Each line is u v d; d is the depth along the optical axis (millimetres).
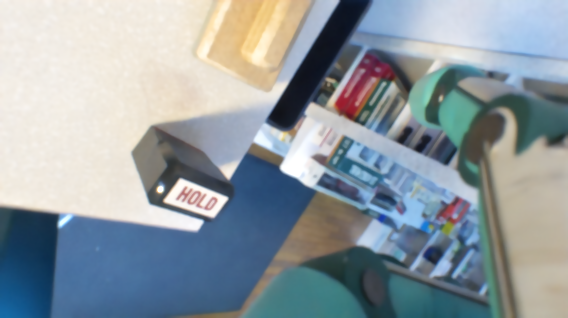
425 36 692
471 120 58
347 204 2052
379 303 54
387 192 1367
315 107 883
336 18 433
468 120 59
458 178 554
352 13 414
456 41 640
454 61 656
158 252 1276
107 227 1090
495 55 589
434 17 606
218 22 176
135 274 1256
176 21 181
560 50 502
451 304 65
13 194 172
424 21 639
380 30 793
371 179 945
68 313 1154
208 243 1429
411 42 734
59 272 1061
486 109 54
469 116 59
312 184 923
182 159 163
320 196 1820
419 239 2849
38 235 546
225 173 254
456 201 1062
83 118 175
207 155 236
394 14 681
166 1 173
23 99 156
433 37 677
